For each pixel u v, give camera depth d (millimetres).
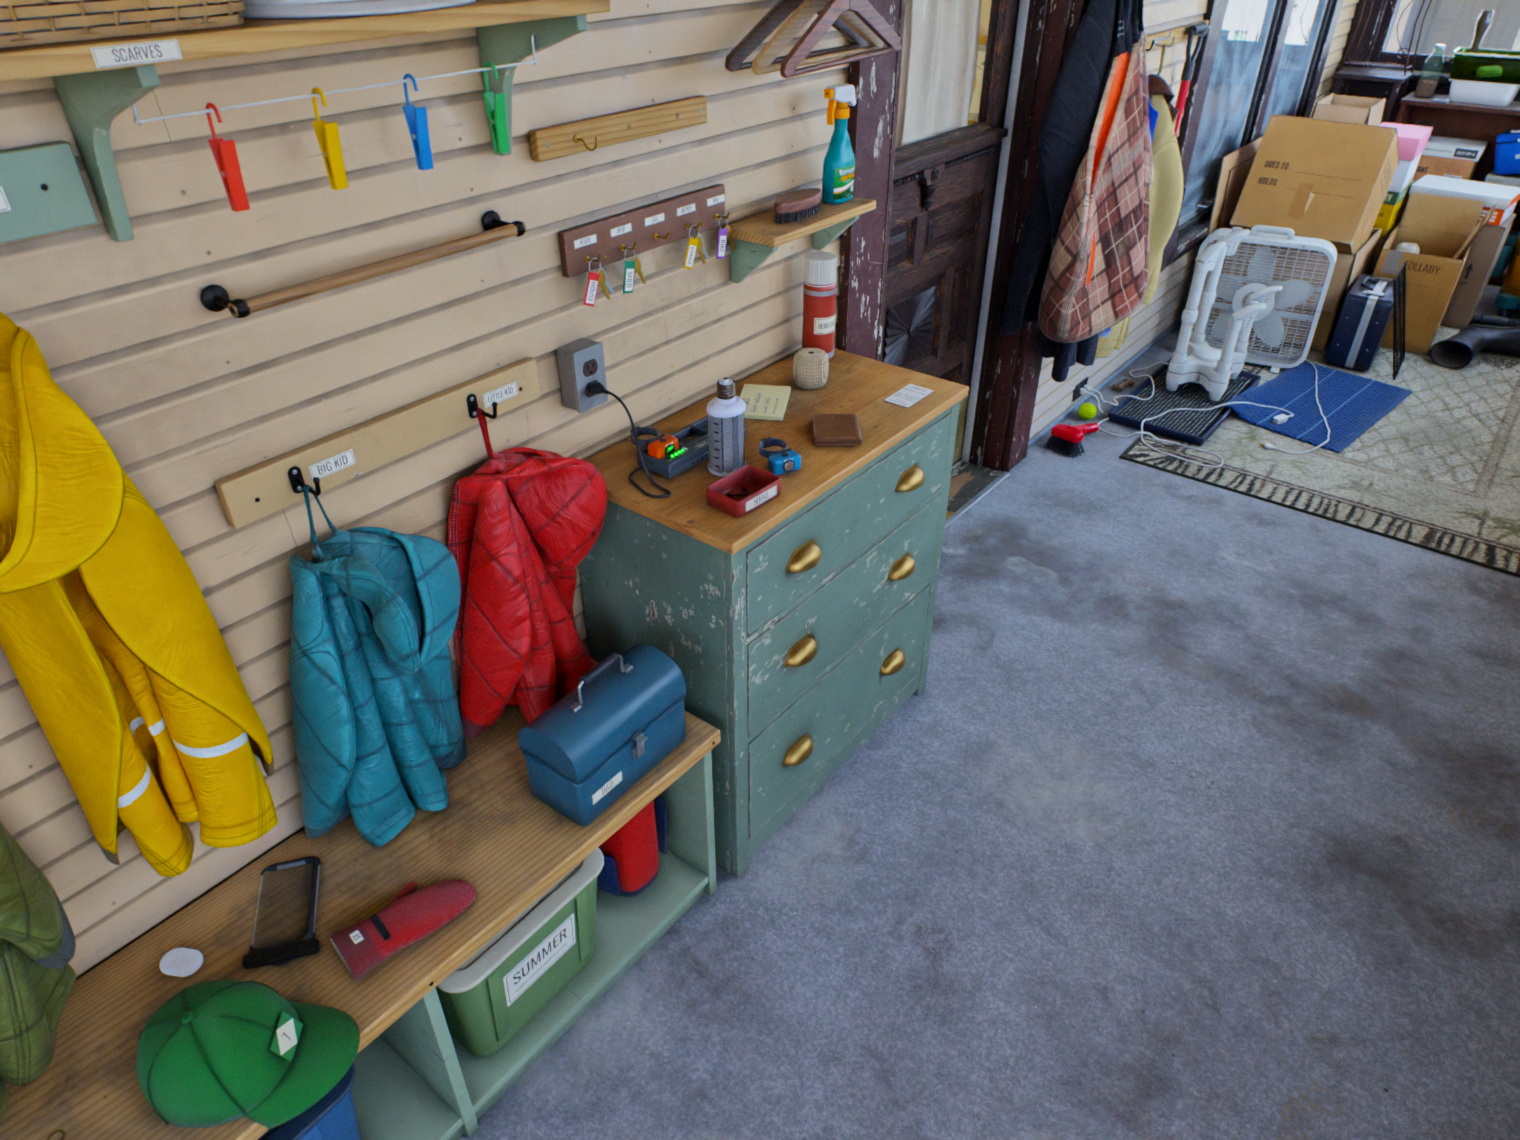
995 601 2973
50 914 1251
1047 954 1994
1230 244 4013
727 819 2065
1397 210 4680
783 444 1886
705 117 1808
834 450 1921
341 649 1487
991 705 2598
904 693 2542
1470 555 3163
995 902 2096
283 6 1027
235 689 1357
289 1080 1287
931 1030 1862
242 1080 1244
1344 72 5330
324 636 1452
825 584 1985
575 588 2023
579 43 1568
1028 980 1946
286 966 1457
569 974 1857
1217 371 3988
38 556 1028
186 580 1278
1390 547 3213
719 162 1909
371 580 1368
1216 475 3595
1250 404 4011
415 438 1555
